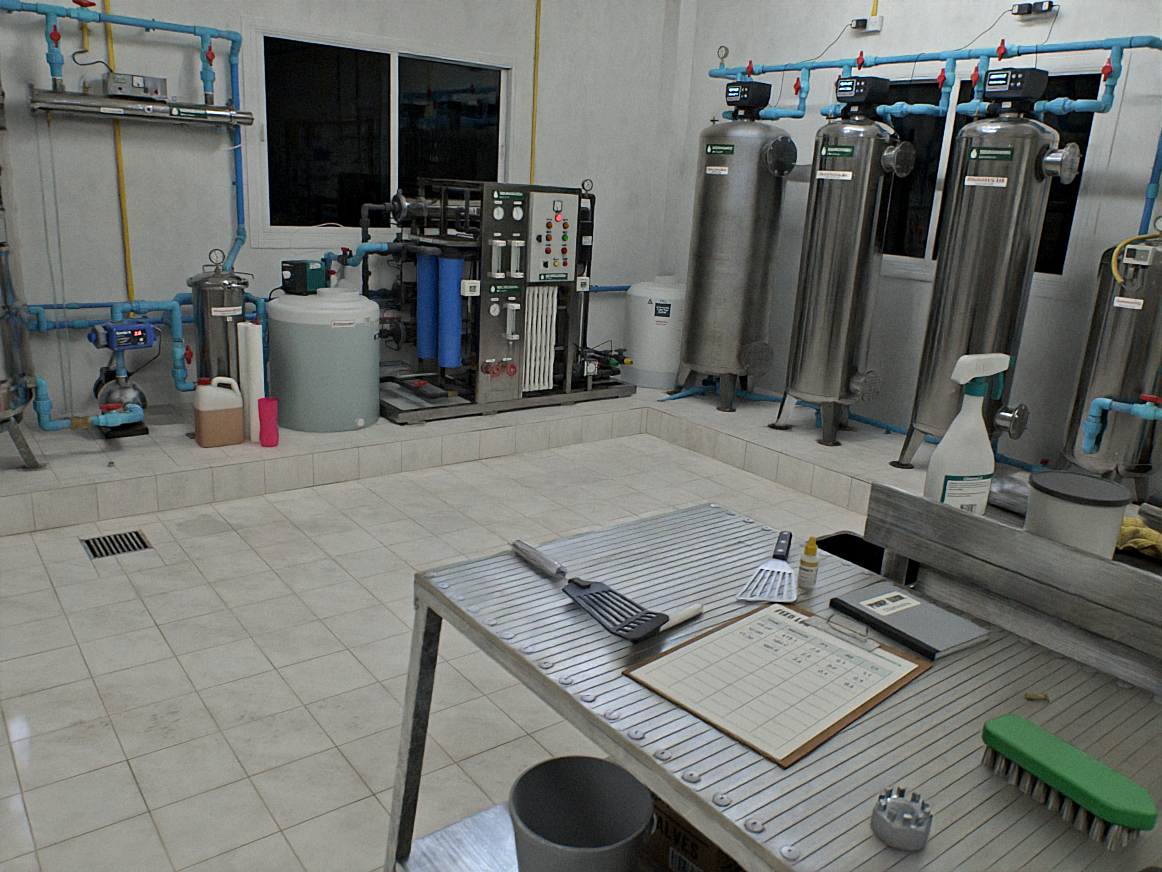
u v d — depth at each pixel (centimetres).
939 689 106.5
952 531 130.5
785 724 96.9
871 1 468.3
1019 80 355.6
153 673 239.9
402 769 142.3
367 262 456.8
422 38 475.5
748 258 478.3
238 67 424.6
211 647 254.3
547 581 128.5
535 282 455.8
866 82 407.6
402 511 363.8
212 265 402.2
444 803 197.3
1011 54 376.6
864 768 90.9
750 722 96.8
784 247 532.4
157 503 347.8
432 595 125.2
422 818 192.3
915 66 452.7
